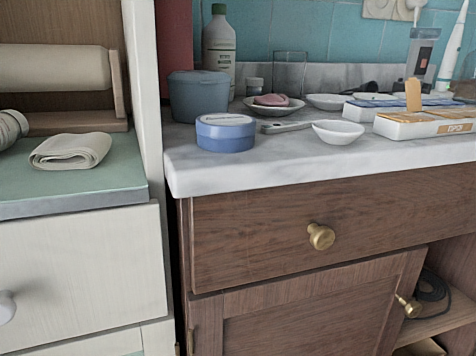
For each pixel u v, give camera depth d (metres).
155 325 0.422
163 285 0.400
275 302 0.444
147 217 0.354
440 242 0.839
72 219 0.327
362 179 0.404
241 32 0.663
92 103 0.608
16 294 0.340
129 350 0.425
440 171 0.448
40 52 0.464
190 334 0.409
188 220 0.366
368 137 0.427
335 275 0.464
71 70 0.477
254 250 0.392
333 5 0.703
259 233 0.384
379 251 0.475
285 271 0.426
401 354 0.930
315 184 0.382
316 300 0.484
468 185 0.482
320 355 0.551
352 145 0.392
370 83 0.730
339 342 0.554
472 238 0.757
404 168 0.399
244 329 0.457
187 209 0.360
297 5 0.677
